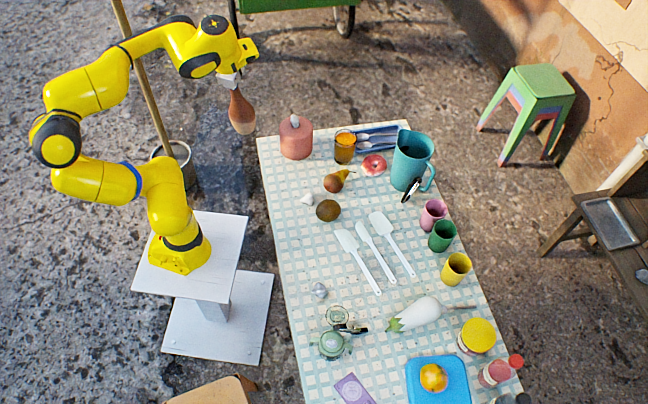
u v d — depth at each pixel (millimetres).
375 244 1357
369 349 1169
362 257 1330
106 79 923
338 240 1360
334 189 1417
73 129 894
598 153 2190
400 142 1427
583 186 2344
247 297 1987
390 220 1410
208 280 1395
